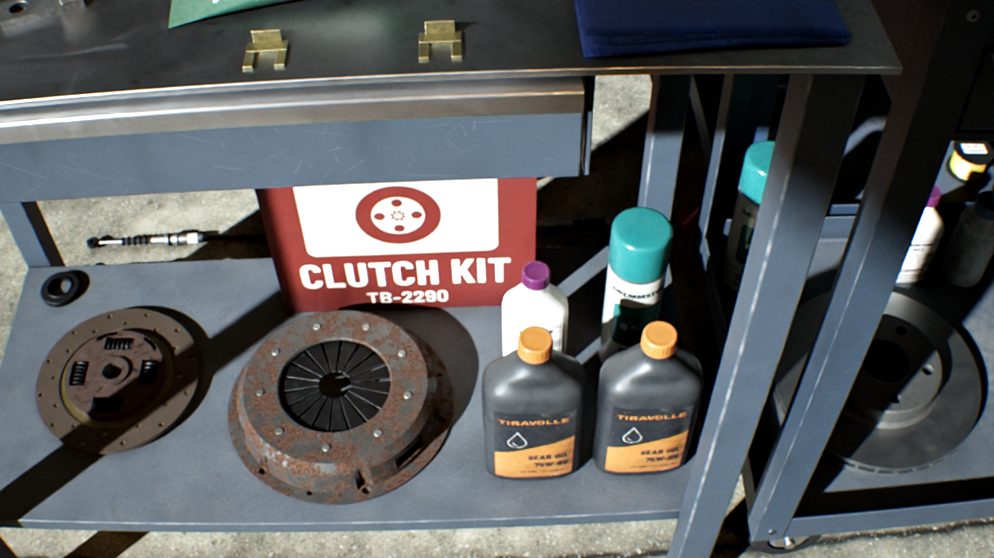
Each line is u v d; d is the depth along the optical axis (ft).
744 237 4.425
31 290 4.516
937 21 2.100
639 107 6.162
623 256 3.672
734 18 2.071
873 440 4.107
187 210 5.710
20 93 2.022
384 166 2.263
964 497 3.995
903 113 2.337
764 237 2.529
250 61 2.041
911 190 2.468
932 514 3.867
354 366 4.064
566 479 3.895
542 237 5.531
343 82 2.019
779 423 4.255
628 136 6.005
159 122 2.036
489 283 4.302
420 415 3.916
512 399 3.483
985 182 5.115
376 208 3.943
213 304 4.447
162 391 4.129
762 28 2.051
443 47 2.061
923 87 2.215
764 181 4.149
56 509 3.823
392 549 4.433
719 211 4.725
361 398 3.975
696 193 5.714
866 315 2.847
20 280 5.418
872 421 4.151
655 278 3.742
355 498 3.845
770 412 4.290
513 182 3.865
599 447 3.788
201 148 2.201
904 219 2.548
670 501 3.825
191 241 5.510
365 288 4.302
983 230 4.408
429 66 2.025
